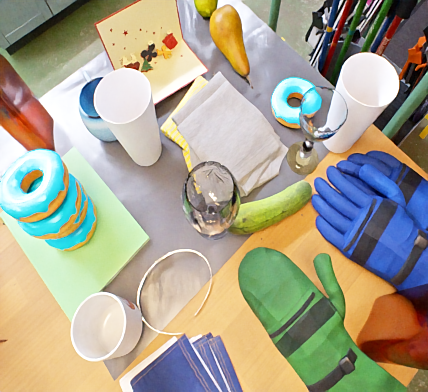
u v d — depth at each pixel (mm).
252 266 475
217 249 535
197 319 500
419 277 451
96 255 526
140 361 482
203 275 521
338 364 398
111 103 506
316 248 533
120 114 535
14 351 490
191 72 640
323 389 404
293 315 422
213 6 672
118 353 420
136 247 529
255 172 566
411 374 468
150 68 649
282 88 600
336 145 563
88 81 565
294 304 426
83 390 470
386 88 487
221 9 613
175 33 668
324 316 415
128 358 482
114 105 514
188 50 673
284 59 665
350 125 498
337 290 420
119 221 544
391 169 548
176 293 513
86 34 1708
